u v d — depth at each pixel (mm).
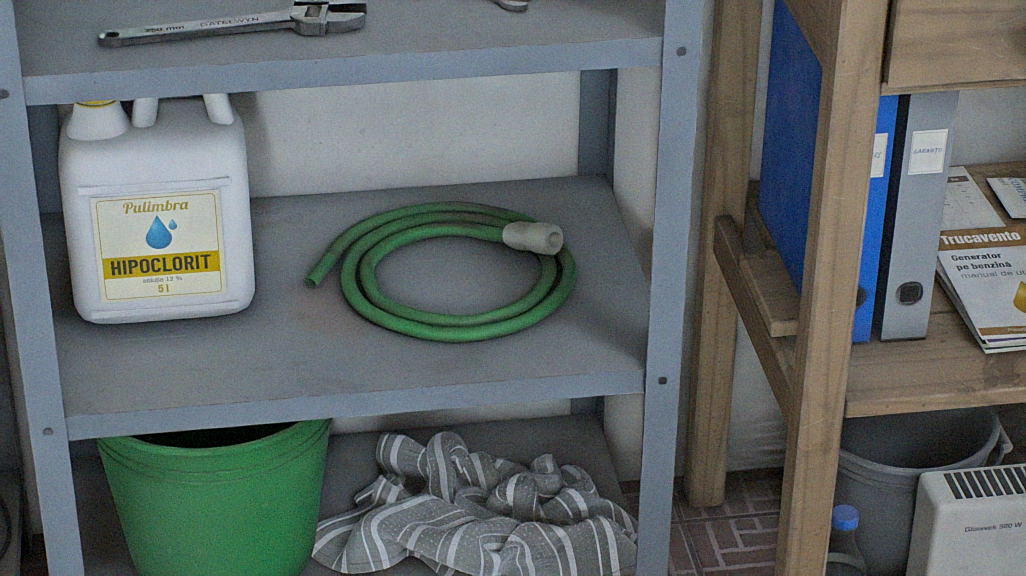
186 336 2328
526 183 2597
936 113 2203
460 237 2496
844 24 2014
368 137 2551
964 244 2478
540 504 2624
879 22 2017
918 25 2008
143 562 2494
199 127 2268
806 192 2360
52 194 2520
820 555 2363
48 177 2507
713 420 2767
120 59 2029
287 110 2516
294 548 2497
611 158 2578
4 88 2001
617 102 2577
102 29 2079
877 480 2629
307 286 2410
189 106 2305
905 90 2066
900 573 2723
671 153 2148
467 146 2578
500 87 2542
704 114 2604
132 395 2240
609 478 2699
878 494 2643
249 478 2371
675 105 2119
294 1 2102
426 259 2457
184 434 2621
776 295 2423
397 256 2462
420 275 2430
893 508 2651
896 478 2618
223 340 2322
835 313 2190
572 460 2728
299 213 2536
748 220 2695
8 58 1986
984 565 2559
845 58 2032
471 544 2503
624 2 2139
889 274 2302
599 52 2078
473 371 2281
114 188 2232
